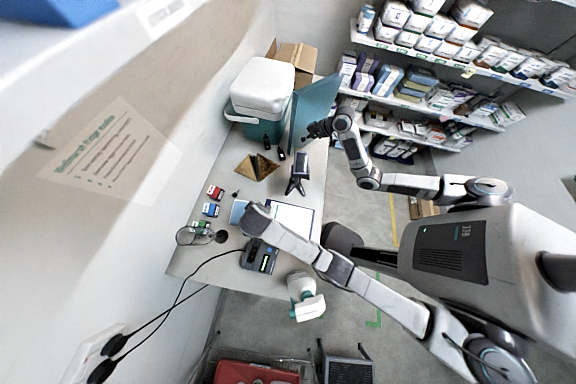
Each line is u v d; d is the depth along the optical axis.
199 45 0.400
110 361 0.280
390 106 1.468
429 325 0.257
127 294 0.334
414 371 1.038
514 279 0.216
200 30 0.390
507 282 0.222
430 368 1.051
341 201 1.559
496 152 1.164
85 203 0.231
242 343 1.030
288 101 0.604
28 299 0.185
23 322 0.183
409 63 1.098
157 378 0.493
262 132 0.614
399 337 1.119
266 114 0.509
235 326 1.066
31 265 0.184
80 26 0.079
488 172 1.195
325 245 1.119
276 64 0.540
